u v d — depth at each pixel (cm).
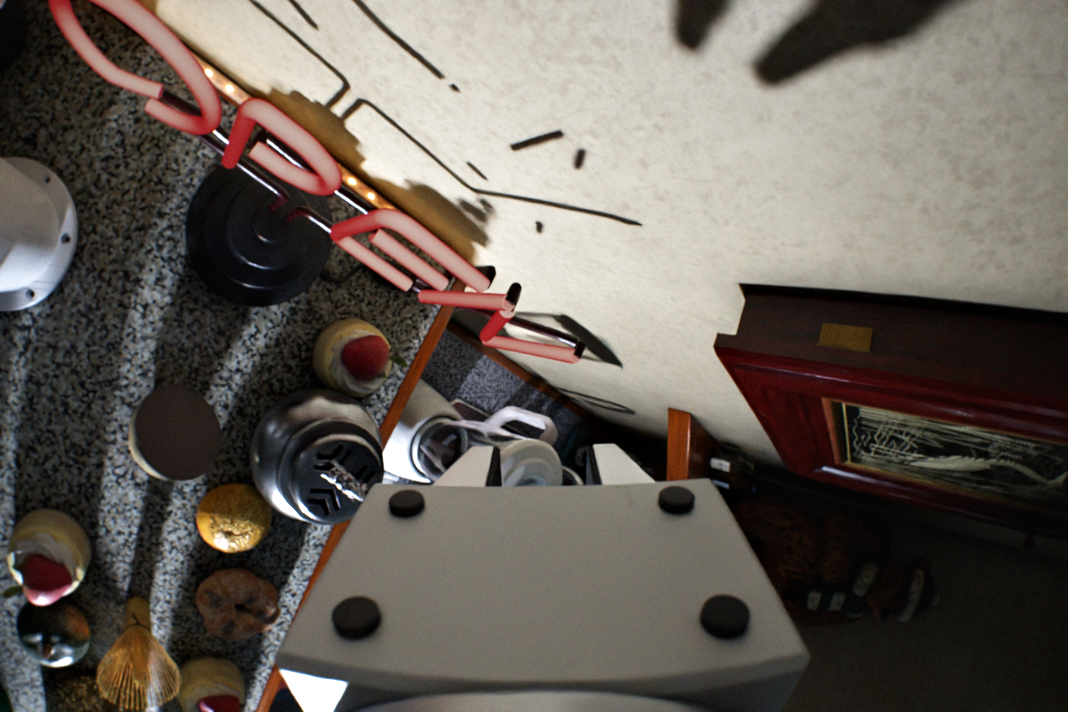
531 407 102.1
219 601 34.8
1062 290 13.3
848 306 25.0
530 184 31.8
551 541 6.2
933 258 18.1
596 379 79.2
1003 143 10.6
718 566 5.3
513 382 97.5
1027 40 7.1
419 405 65.4
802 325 26.9
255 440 34.2
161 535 32.9
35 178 22.1
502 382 95.4
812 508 88.5
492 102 24.9
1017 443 19.4
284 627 41.8
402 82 26.0
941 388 18.4
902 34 10.2
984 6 7.3
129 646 25.4
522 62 20.8
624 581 5.3
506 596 5.1
